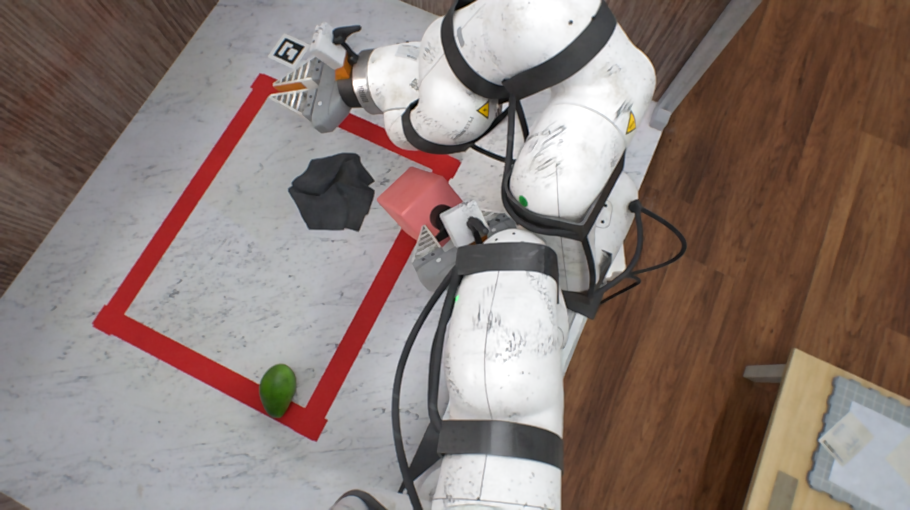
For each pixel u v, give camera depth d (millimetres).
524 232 404
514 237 395
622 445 1478
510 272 357
